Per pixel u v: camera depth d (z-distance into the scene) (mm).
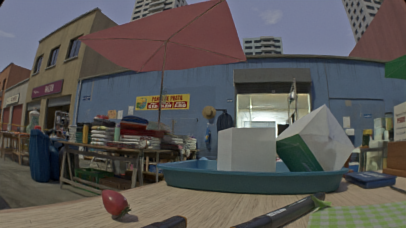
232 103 5672
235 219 177
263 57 5526
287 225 152
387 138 2315
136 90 6706
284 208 161
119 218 157
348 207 169
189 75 6176
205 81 5994
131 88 6787
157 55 3351
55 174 2734
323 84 4954
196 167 493
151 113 6401
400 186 193
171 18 2135
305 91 5032
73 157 2863
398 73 2822
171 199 245
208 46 2939
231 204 231
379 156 2480
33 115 3865
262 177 276
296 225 149
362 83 4558
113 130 2472
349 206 171
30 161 2407
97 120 2280
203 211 202
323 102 4906
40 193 1896
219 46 2811
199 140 5817
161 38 2903
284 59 5373
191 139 3637
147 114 6442
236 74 5513
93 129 2281
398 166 281
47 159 2552
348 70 4738
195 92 6042
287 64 5332
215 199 255
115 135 2386
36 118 3955
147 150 2235
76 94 7770
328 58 4960
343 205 181
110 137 2425
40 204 1552
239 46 2608
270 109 9971
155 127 6292
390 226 92
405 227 78
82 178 2618
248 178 282
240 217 183
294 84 2632
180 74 6273
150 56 3367
